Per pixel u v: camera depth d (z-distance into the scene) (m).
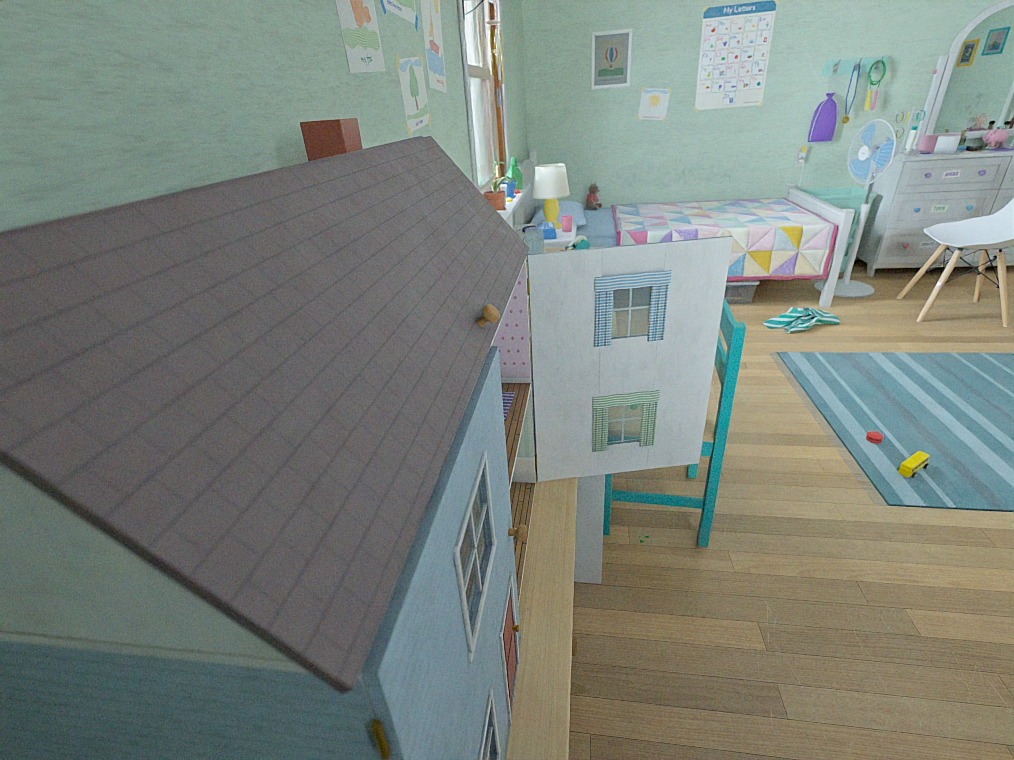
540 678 0.787
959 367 2.493
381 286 0.466
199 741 0.324
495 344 1.018
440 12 1.661
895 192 3.429
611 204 4.142
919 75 3.466
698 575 1.532
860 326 2.985
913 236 3.530
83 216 0.289
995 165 3.268
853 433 2.086
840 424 2.145
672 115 3.781
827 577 1.498
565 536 1.038
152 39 0.573
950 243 2.896
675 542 1.649
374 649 0.268
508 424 0.920
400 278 0.502
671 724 1.178
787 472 1.910
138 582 0.248
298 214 0.432
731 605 1.436
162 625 0.264
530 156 3.991
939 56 3.403
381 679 0.261
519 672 0.797
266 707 0.290
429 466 0.373
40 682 0.315
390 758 0.298
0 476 0.224
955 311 3.083
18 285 0.231
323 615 0.249
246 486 0.257
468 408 0.475
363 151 0.642
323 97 0.940
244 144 0.726
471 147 2.085
